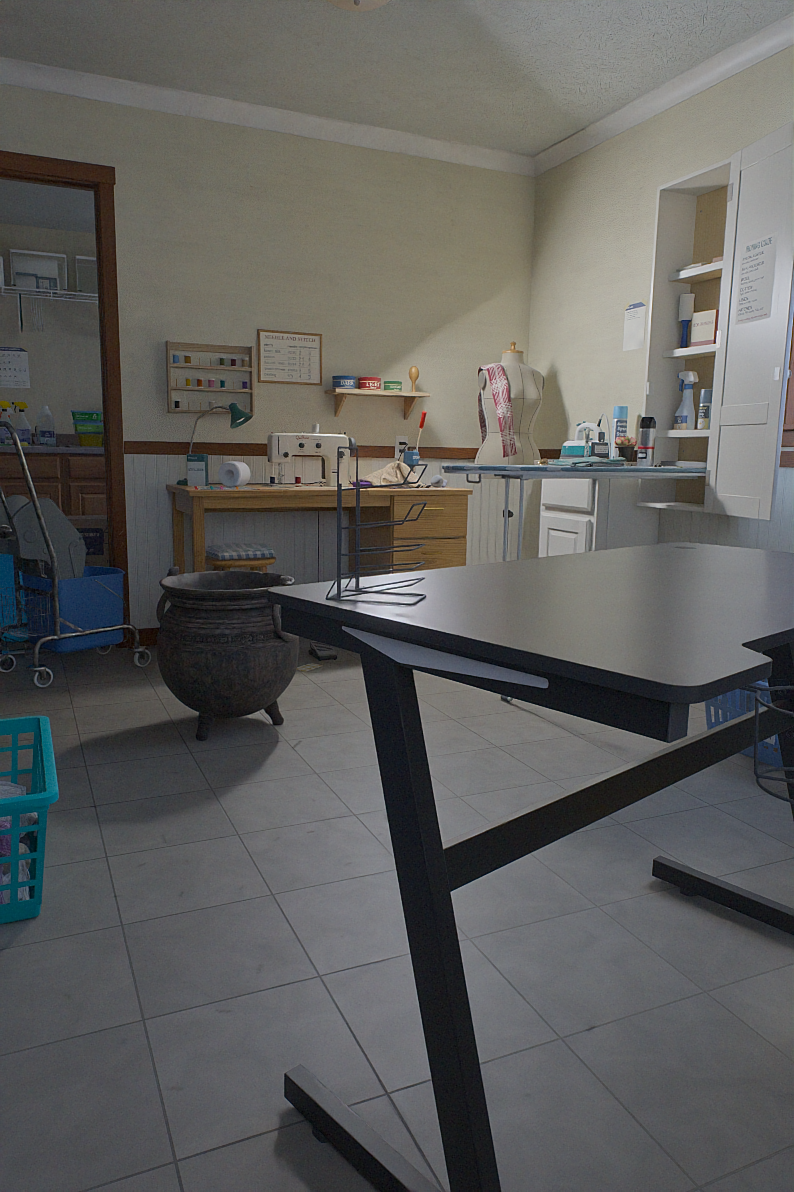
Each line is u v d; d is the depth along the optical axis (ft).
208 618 8.578
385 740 3.156
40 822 5.354
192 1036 4.430
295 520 13.788
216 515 13.246
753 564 4.686
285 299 13.140
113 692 10.596
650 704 2.306
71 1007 4.642
